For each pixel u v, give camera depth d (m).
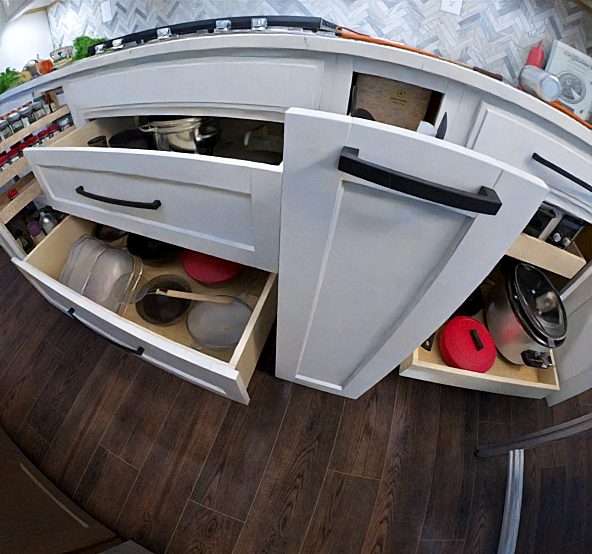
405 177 0.176
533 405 0.719
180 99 0.618
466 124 0.464
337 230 0.289
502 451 0.516
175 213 0.581
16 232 0.719
